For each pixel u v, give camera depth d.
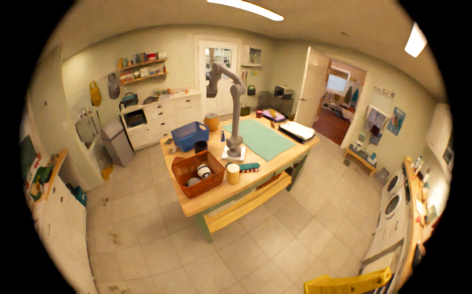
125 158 1.884
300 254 1.034
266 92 3.865
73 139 0.896
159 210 1.396
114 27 0.846
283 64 3.411
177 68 2.370
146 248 0.959
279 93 3.332
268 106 4.554
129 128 1.989
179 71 2.433
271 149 1.058
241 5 1.061
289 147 1.089
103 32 0.776
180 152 0.973
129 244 0.921
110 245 0.795
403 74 0.797
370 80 1.609
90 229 0.802
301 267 0.903
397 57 0.586
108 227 0.974
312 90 2.496
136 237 1.026
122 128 1.749
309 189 1.791
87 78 1.200
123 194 1.454
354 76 3.861
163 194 1.602
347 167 2.184
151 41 1.712
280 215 1.470
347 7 0.451
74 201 0.734
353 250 0.885
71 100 1.086
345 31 1.035
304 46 2.609
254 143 1.113
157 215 1.334
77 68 0.896
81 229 0.628
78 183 1.089
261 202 1.398
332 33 1.369
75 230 0.494
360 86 3.793
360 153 2.166
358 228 1.121
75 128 0.957
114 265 0.612
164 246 1.041
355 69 3.669
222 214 1.260
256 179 0.808
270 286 0.771
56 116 0.539
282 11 1.170
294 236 1.227
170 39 1.909
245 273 0.907
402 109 1.110
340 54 1.949
